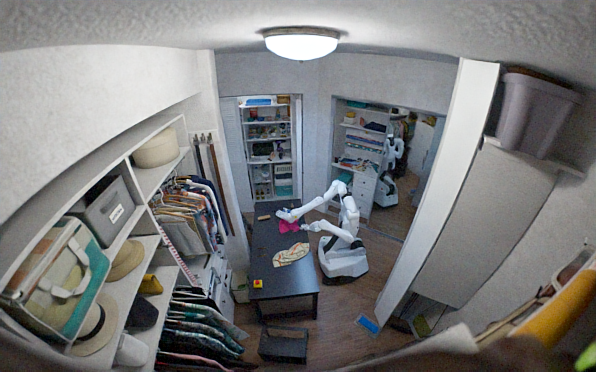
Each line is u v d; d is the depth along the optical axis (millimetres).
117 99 491
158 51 702
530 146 621
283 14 414
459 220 1038
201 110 1339
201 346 1031
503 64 717
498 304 964
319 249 2540
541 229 756
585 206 538
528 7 154
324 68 2505
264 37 660
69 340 265
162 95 776
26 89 186
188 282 1178
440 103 1995
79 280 359
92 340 416
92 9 164
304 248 2042
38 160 233
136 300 676
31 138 213
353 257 2374
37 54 192
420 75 1979
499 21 241
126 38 404
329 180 3407
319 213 3631
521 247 865
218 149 1514
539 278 732
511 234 892
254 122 3075
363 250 2391
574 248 573
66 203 400
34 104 212
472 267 1099
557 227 670
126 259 728
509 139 661
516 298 849
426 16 330
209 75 1235
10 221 280
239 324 1915
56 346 246
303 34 596
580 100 422
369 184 3153
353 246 2461
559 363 71
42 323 208
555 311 172
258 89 2535
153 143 1060
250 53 2286
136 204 824
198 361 836
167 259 1040
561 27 158
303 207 2179
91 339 416
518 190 801
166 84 804
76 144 342
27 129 202
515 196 819
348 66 2340
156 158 1109
